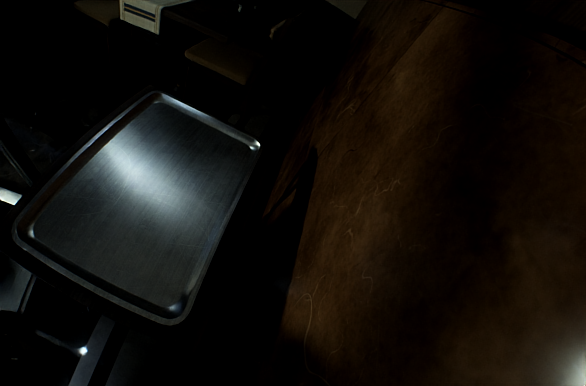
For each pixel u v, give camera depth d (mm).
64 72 1086
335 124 642
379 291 199
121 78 1307
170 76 1519
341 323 224
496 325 95
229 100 1706
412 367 128
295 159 1022
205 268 339
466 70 205
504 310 95
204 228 389
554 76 106
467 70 203
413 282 168
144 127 430
